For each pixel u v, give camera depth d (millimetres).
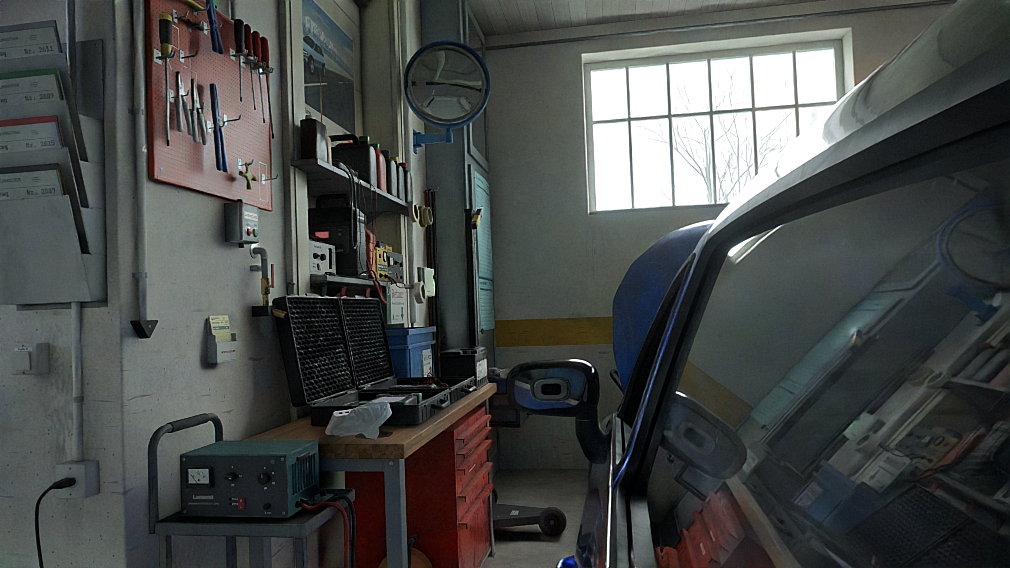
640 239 5157
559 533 3672
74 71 1698
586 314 5212
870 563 652
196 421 1873
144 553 1730
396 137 3896
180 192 1937
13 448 1723
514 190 5327
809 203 480
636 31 5144
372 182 3173
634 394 1588
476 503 3046
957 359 1824
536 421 5256
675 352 844
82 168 1625
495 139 5362
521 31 5328
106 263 1689
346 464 2057
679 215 5114
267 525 1636
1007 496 600
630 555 863
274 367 2429
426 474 2769
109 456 1678
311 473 1875
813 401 1877
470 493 2852
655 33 5175
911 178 253
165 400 1835
